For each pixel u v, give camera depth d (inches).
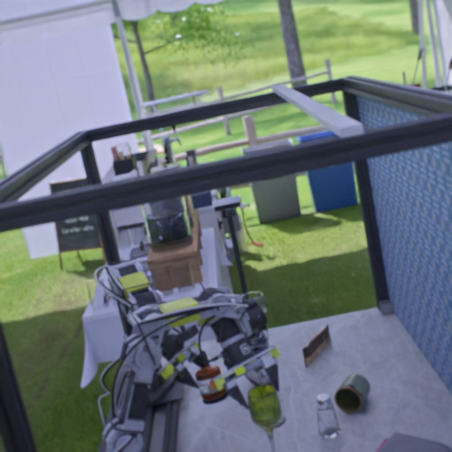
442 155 62.10
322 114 55.21
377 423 73.92
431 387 78.67
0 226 47.21
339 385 83.21
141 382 65.86
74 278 281.35
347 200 303.04
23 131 308.93
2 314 254.89
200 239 164.36
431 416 73.17
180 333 74.56
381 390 80.20
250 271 245.67
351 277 220.04
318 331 99.05
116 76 305.49
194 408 84.85
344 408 77.25
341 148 47.00
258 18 1876.31
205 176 47.18
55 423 166.01
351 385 76.45
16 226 47.23
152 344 65.26
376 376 83.52
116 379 65.51
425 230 73.22
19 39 301.01
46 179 313.42
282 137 321.14
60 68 304.09
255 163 46.72
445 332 73.48
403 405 76.26
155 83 1121.64
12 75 304.05
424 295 79.48
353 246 249.58
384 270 100.26
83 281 274.76
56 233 297.30
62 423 164.93
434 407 74.68
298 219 299.90
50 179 313.48
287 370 89.54
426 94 60.99
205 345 102.19
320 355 91.74
